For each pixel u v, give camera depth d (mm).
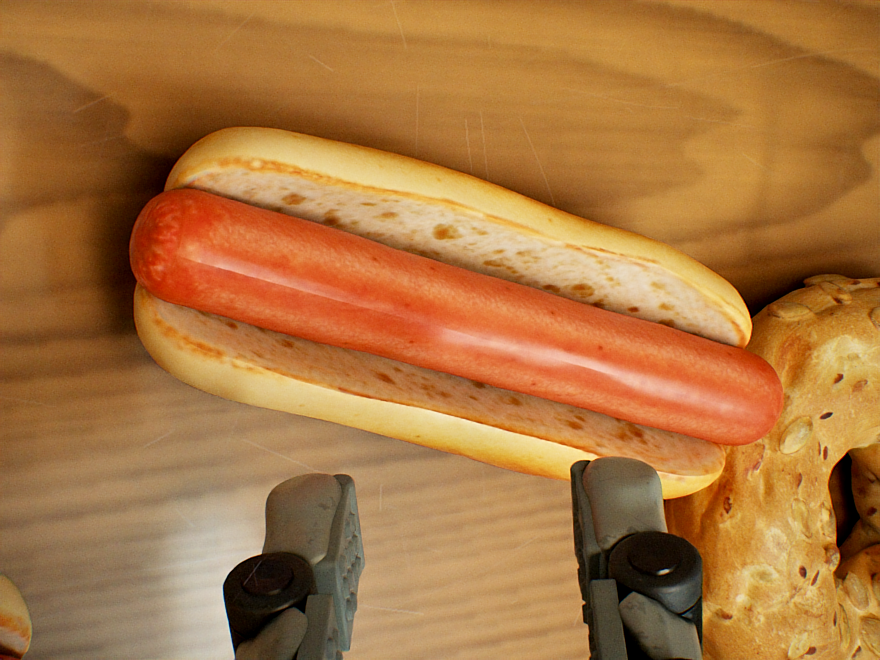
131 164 290
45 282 284
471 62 319
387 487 320
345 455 315
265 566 233
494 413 297
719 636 335
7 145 279
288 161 267
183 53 292
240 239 260
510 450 299
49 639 291
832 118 363
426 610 326
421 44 314
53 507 289
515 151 326
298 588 229
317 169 271
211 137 269
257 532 308
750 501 326
